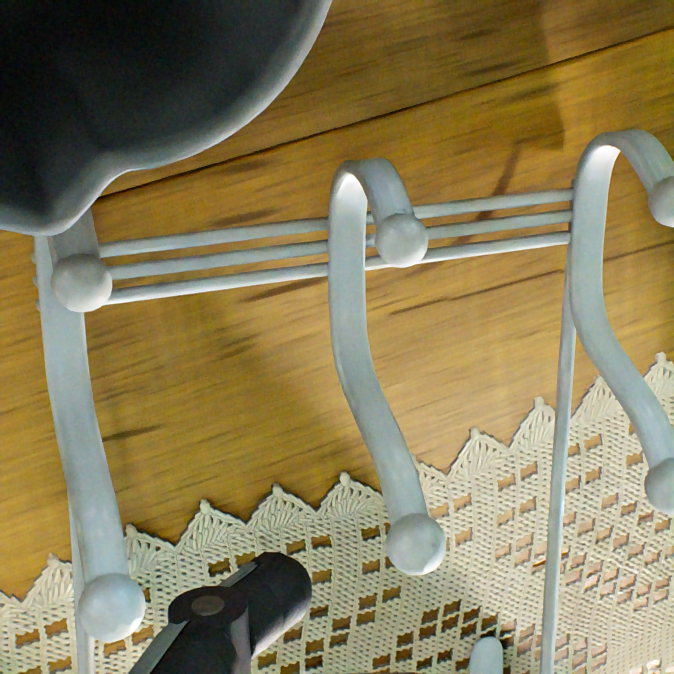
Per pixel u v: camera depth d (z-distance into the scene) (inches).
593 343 18.12
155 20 12.58
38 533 18.13
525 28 16.67
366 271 17.80
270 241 16.94
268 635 10.31
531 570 22.75
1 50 12.86
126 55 12.36
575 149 18.02
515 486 21.25
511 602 22.85
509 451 20.74
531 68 17.04
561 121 17.67
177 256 16.53
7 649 18.96
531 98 17.27
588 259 18.14
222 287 16.33
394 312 18.39
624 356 18.07
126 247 15.64
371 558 20.88
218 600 10.13
